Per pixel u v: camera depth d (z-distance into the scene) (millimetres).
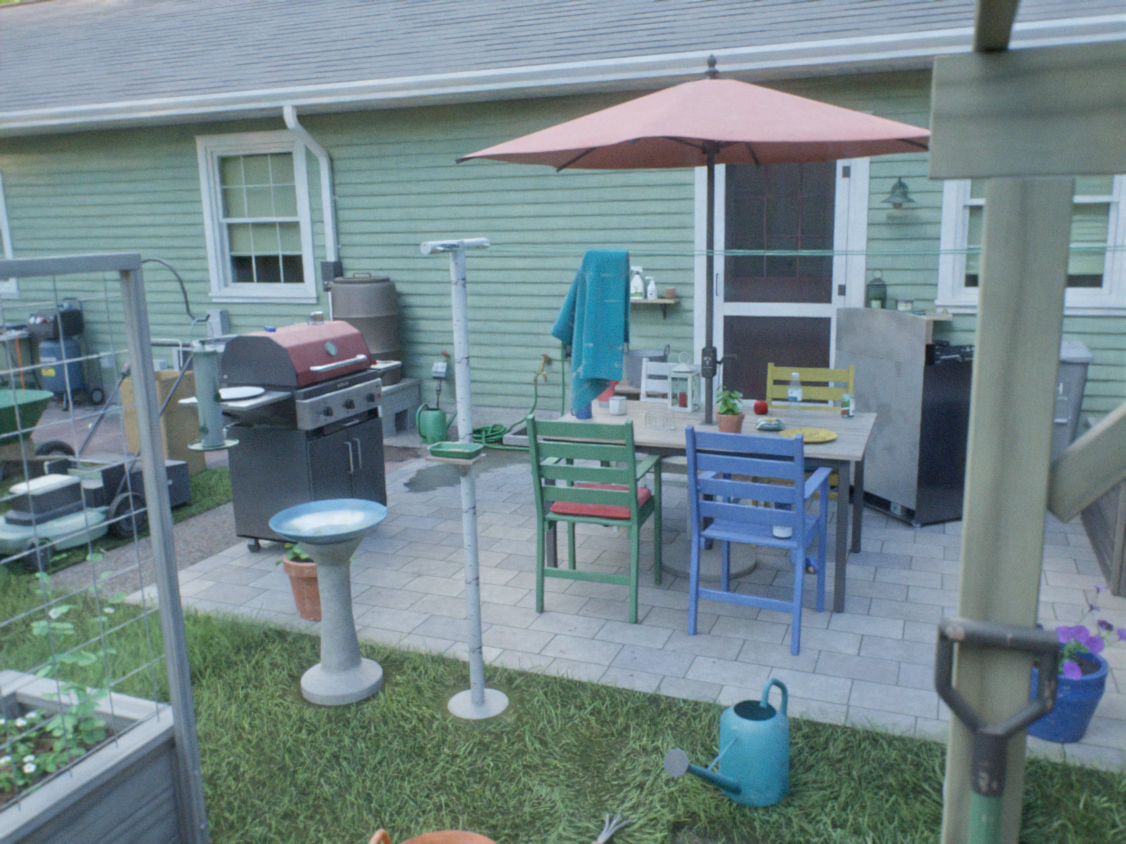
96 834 2251
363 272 7620
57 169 9033
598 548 4973
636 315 7174
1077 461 1119
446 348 7847
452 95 6909
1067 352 5434
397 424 7918
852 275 6514
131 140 8633
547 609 4216
